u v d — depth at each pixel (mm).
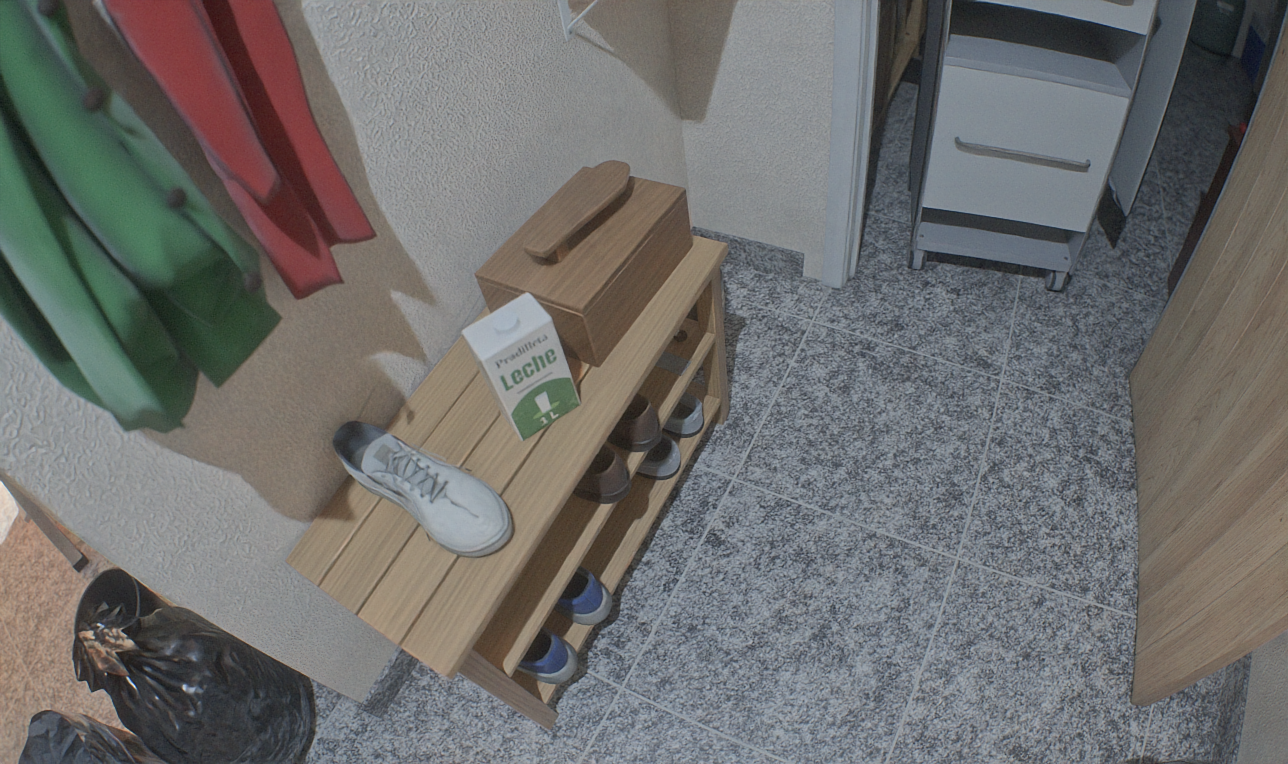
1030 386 1374
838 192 1402
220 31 482
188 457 626
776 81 1277
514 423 830
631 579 1210
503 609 901
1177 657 809
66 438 476
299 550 788
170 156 398
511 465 842
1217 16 2235
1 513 1444
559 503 807
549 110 1037
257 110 552
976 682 1006
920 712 991
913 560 1167
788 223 1556
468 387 933
